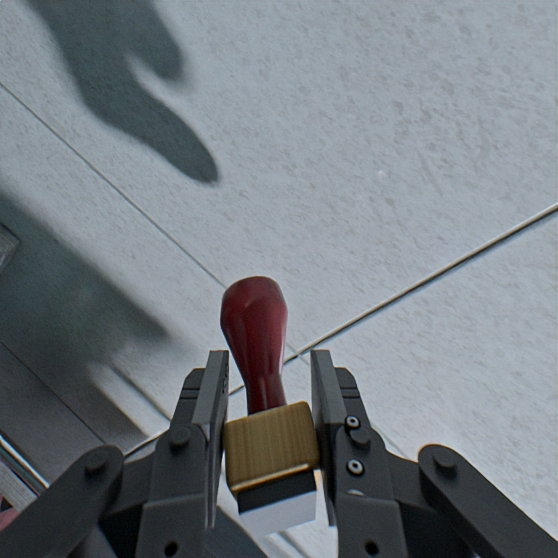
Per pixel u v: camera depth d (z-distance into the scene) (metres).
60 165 0.244
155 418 0.302
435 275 0.181
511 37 0.138
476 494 0.086
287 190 0.192
